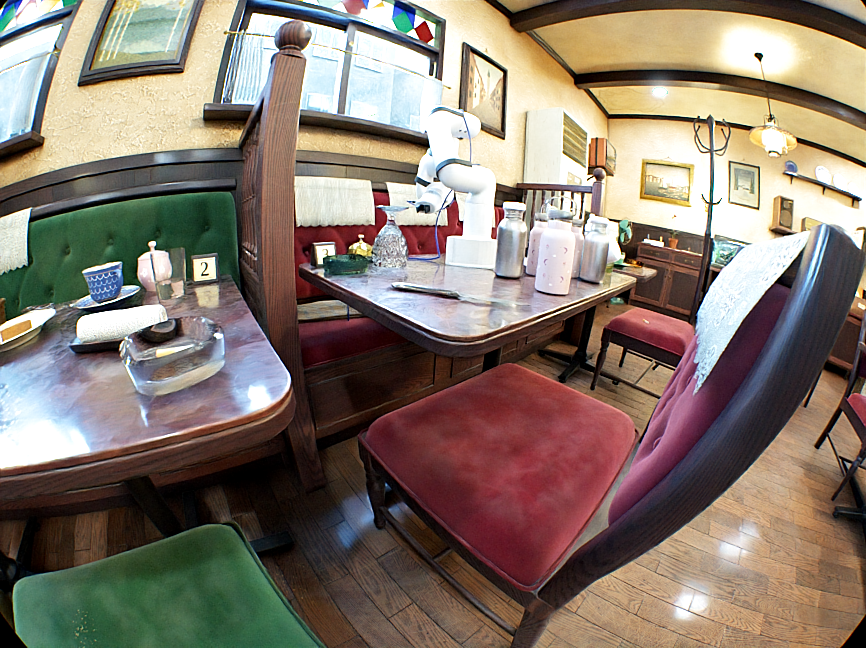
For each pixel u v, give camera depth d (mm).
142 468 113
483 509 352
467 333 336
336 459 892
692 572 385
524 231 649
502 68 1649
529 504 348
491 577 315
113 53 349
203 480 637
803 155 1236
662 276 2858
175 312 328
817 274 67
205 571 183
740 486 598
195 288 456
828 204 1114
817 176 1139
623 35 1420
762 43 568
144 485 289
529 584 269
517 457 441
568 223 522
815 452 522
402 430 507
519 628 282
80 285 510
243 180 887
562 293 551
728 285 245
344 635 351
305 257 1124
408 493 429
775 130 821
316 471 734
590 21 1395
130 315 214
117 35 314
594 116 2893
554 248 529
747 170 1956
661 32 1167
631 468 283
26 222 299
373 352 914
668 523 144
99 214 530
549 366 1643
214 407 165
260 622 155
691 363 285
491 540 319
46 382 110
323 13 879
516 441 480
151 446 119
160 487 533
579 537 336
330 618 386
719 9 541
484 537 327
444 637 370
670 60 1467
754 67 862
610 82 2135
